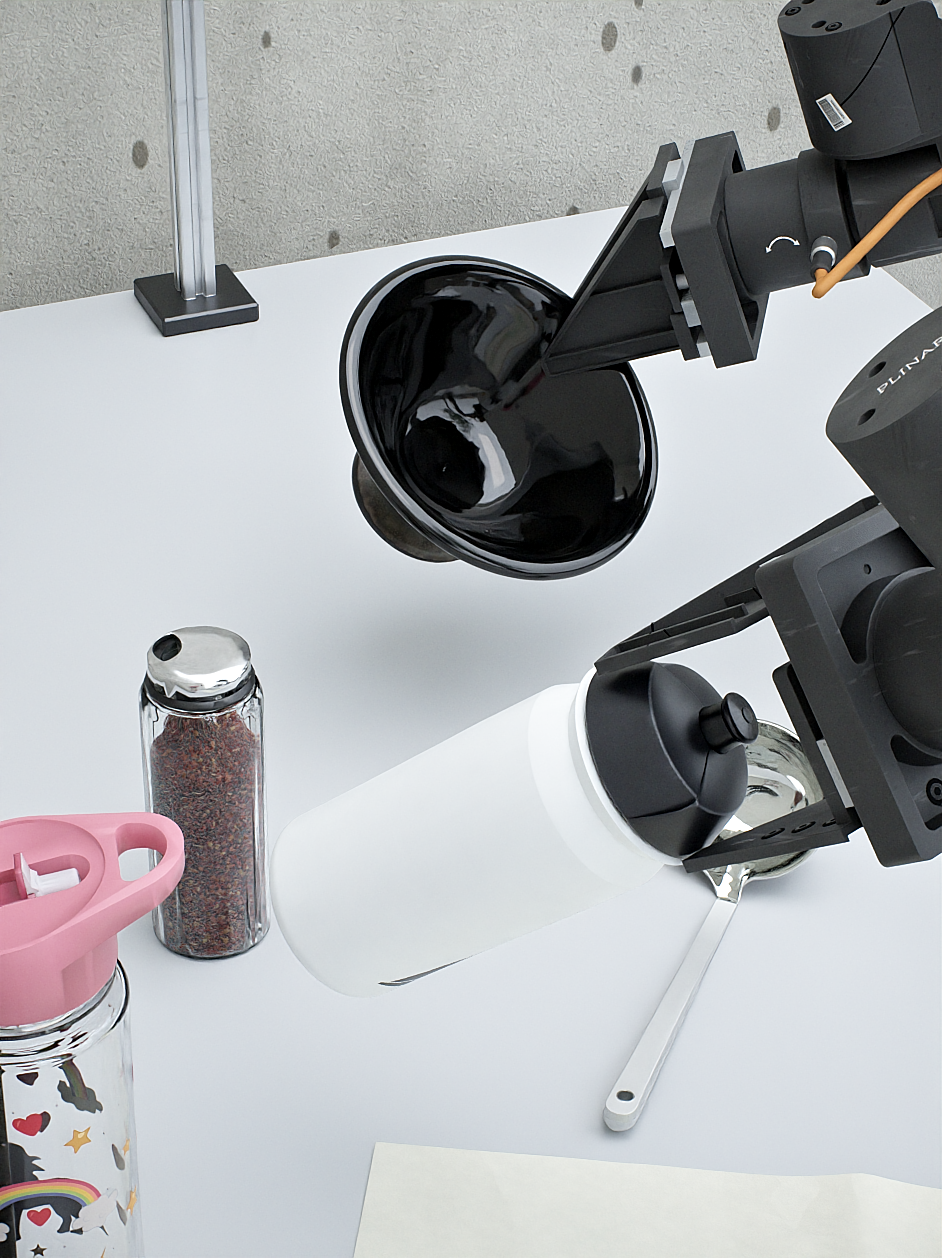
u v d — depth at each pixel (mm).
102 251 1734
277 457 1465
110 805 1203
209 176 1559
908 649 793
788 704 825
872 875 1169
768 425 1503
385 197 1792
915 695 794
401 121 1766
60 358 1557
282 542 1392
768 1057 1071
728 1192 1008
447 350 1256
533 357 1266
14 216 1698
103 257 1737
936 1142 1032
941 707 789
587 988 1104
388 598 1348
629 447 1248
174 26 1502
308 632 1322
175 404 1513
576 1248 982
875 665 805
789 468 1463
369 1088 1053
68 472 1448
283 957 1118
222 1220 993
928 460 713
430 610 1340
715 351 1198
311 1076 1058
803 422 1507
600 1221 994
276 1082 1055
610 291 1228
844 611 822
